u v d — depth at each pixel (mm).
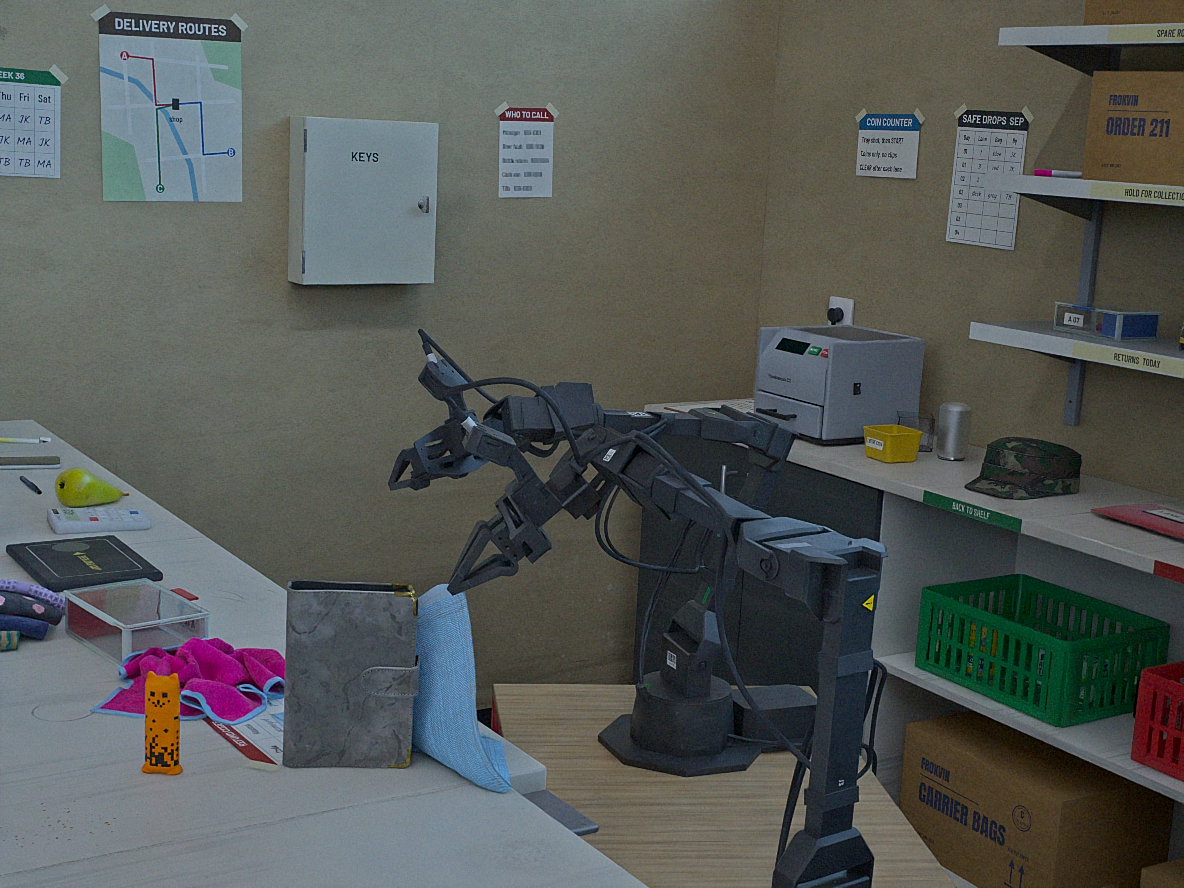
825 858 1473
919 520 3521
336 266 3665
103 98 3412
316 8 3621
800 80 4241
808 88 4217
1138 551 2894
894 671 3477
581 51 3997
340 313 3788
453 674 1705
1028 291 3645
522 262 4020
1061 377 3582
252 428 3726
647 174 4167
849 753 1472
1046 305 3604
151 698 1663
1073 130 3514
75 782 1651
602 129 4071
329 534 3880
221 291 3626
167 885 1447
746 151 4320
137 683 1921
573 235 4084
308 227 3613
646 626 2163
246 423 3716
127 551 2436
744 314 4419
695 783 2068
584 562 4291
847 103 4098
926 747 3469
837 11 4108
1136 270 3400
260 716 1847
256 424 3729
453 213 3894
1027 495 3263
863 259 4083
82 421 3517
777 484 3717
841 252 4149
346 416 3845
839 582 1421
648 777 2079
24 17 3303
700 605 2160
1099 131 3122
